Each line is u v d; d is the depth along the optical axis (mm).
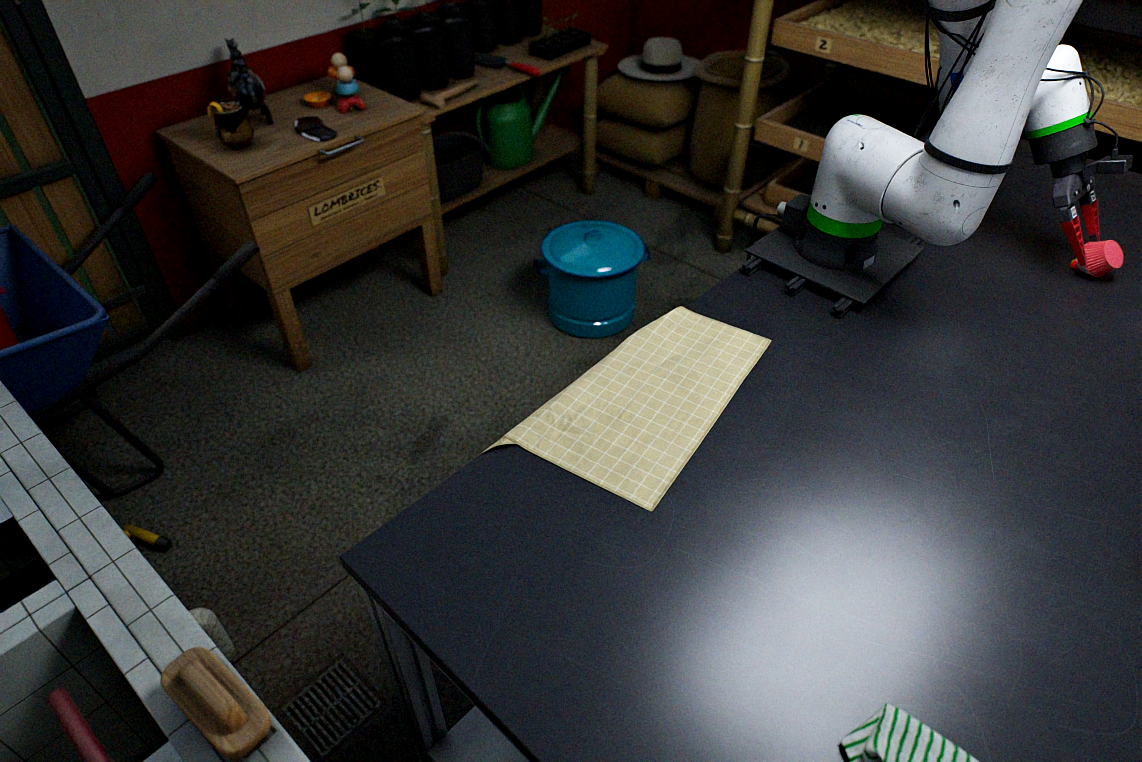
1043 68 1032
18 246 1926
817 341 1273
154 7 1975
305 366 2360
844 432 1114
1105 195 1667
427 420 2206
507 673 832
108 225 2075
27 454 1139
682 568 935
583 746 774
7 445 1152
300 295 2664
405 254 2869
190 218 2310
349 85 2151
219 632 1583
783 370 1216
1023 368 1226
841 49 2236
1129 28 2283
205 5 2066
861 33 2335
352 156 2134
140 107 2059
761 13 2303
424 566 934
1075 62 1299
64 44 1864
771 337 1280
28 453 1140
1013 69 1026
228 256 2246
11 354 1550
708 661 845
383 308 2612
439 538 965
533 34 2883
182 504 1967
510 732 785
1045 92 1314
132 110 2047
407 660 1084
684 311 1325
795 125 2660
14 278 1947
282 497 1988
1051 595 912
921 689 823
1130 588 920
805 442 1098
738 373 1206
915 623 882
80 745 715
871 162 1229
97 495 1987
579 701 809
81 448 2111
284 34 2269
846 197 1300
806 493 1026
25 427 1181
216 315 2532
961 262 1459
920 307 1348
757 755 769
